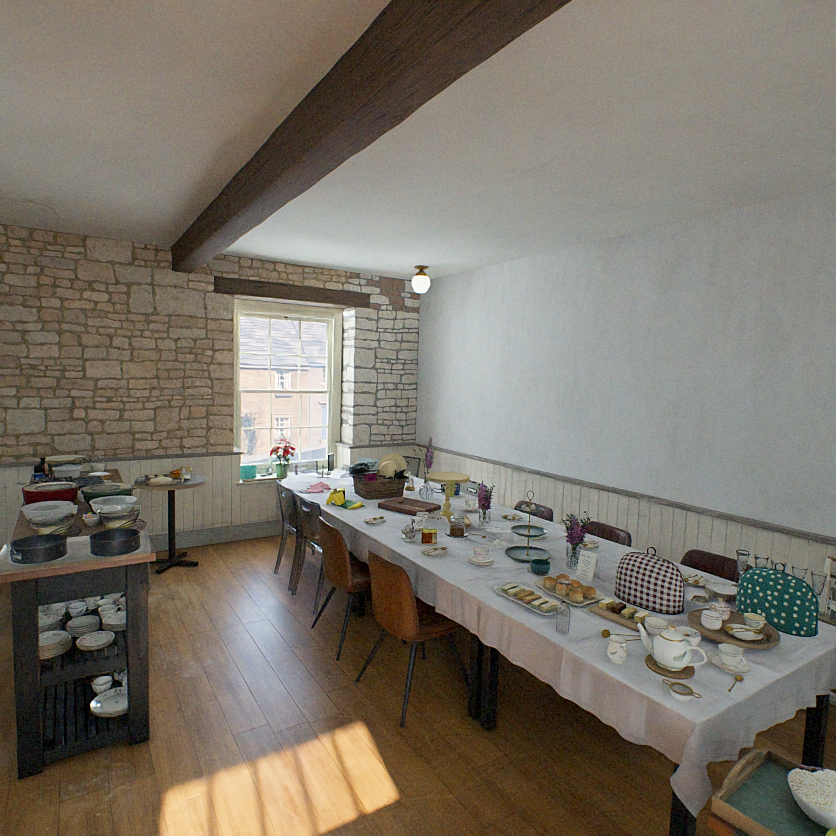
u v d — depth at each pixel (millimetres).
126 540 2483
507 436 5471
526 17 1383
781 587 2367
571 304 4740
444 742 2696
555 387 4917
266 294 5746
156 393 5265
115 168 3173
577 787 2426
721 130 2465
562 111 2333
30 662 2354
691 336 3835
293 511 4743
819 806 1335
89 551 2504
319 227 4346
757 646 2130
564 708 3004
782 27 1741
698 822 2254
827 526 3169
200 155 2939
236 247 5159
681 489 3923
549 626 2334
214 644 3582
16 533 2748
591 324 4564
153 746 2606
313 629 3830
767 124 2394
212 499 5591
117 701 2749
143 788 2346
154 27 1838
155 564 4990
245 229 3581
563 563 3130
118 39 1912
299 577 4782
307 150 2287
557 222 4005
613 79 2072
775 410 3389
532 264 5126
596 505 4506
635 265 4199
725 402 3646
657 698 1831
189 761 2514
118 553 2463
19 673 2337
